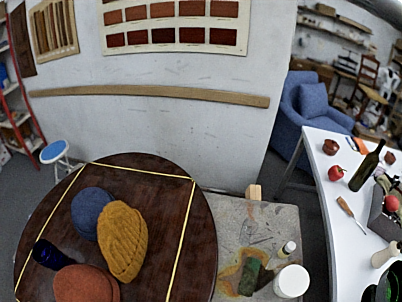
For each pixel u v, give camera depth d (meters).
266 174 1.820
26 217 1.258
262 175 1.810
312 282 0.971
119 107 1.282
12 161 1.856
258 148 1.253
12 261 0.867
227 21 0.772
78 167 0.810
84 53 1.028
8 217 1.195
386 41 2.011
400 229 0.386
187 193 0.673
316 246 1.193
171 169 0.765
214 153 1.372
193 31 0.834
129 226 0.414
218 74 0.985
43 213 0.549
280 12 0.681
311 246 1.200
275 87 0.953
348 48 2.548
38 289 0.322
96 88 1.187
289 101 1.723
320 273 1.012
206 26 0.811
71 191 0.649
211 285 0.425
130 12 0.801
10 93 1.458
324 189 0.706
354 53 2.555
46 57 1.064
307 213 1.444
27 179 1.635
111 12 0.805
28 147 1.579
